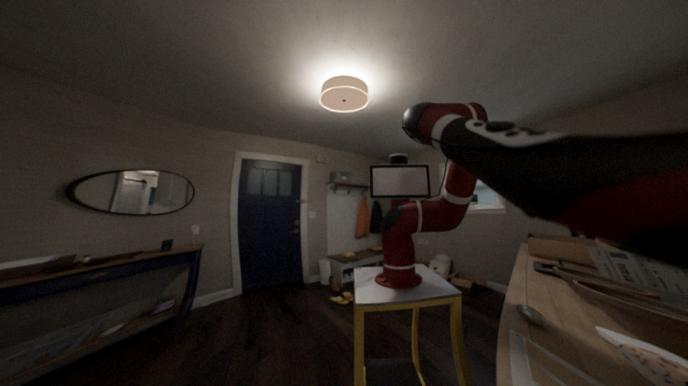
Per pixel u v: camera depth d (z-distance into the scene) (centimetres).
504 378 30.9
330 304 183.2
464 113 33.0
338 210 296.5
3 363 117.0
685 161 10.5
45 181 132.5
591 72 120.7
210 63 101.9
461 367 49.6
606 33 99.8
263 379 98.4
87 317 137.9
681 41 114.5
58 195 133.5
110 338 128.7
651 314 43.8
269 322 139.9
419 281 65.1
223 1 76.8
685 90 137.9
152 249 149.3
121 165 144.9
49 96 138.4
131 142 148.8
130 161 147.2
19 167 130.3
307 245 256.3
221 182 188.4
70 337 123.4
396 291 59.1
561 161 12.8
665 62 126.1
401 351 111.1
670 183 10.5
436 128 27.1
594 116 153.1
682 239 10.5
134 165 147.8
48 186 132.7
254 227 213.1
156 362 119.9
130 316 145.5
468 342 119.8
